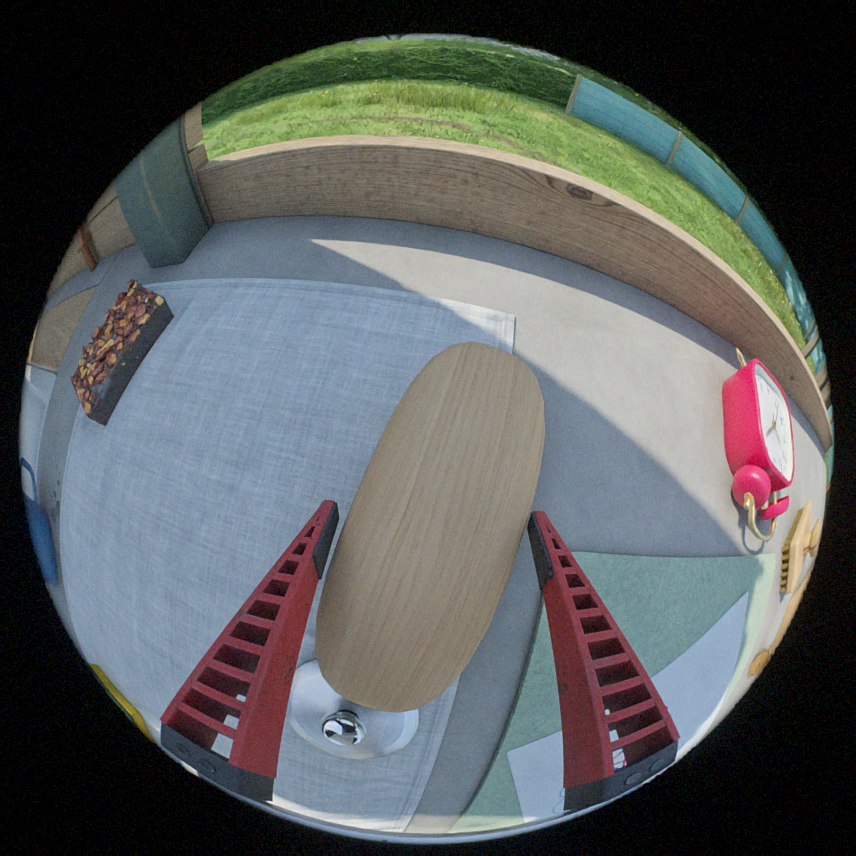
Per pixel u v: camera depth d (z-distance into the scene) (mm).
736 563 154
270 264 198
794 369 178
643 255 184
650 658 135
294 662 73
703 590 148
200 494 150
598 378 188
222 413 163
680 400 190
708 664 129
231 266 197
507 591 150
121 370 152
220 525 147
